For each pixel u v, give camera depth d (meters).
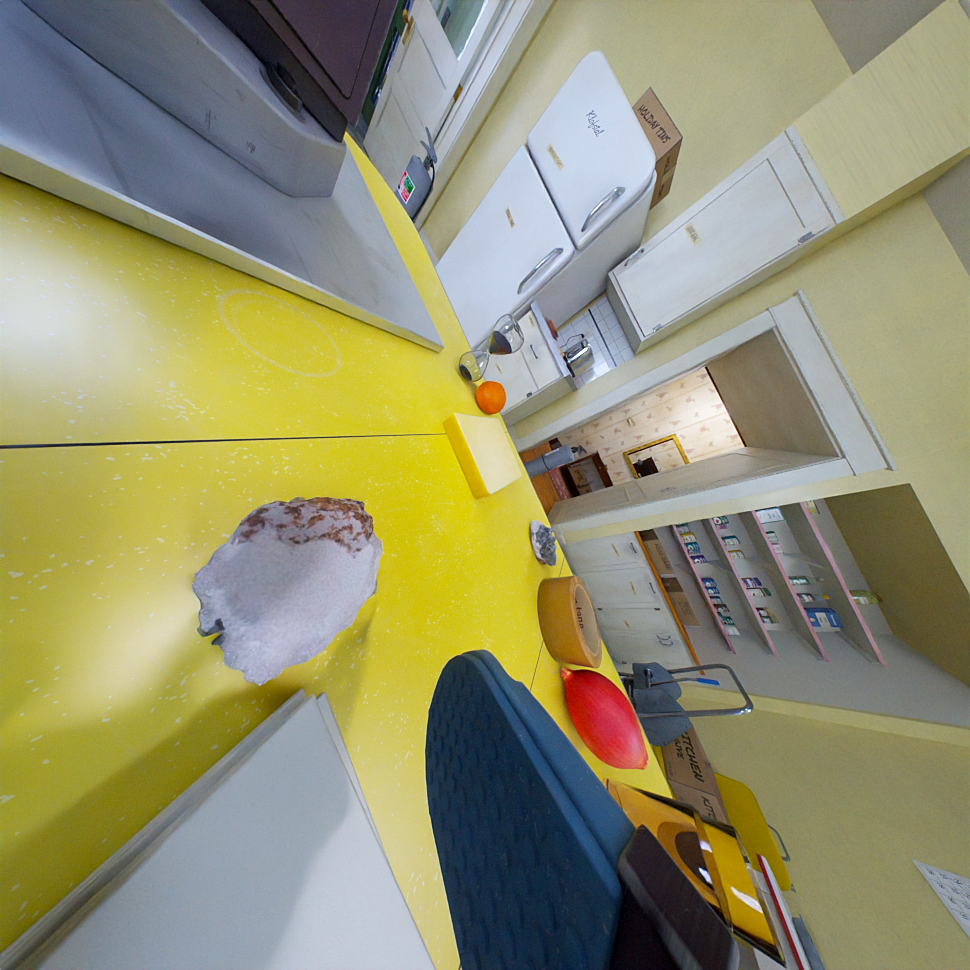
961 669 1.328
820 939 0.968
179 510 0.088
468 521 0.234
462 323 1.607
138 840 0.057
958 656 1.312
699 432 3.230
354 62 0.158
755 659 1.876
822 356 1.214
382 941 0.076
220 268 0.134
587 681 0.240
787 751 1.451
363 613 0.126
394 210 0.406
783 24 1.099
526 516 0.361
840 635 1.779
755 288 1.302
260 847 0.065
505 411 1.669
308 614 0.088
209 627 0.070
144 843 0.057
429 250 2.391
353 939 0.072
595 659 0.252
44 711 0.059
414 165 1.520
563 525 2.194
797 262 1.210
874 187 0.918
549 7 1.515
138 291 0.102
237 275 0.140
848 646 1.714
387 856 0.098
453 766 0.053
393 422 0.201
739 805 1.277
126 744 0.065
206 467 0.098
